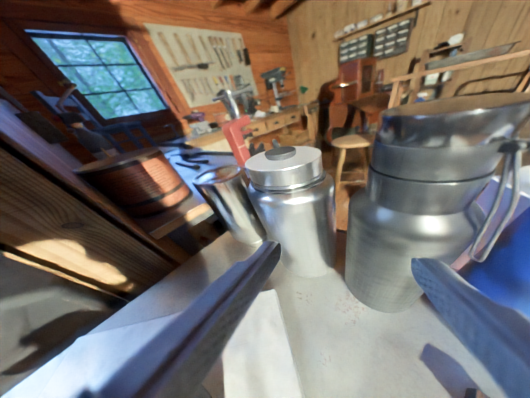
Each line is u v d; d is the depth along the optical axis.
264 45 2.232
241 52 1.995
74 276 0.229
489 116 0.058
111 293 0.267
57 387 0.185
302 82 2.818
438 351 0.161
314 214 0.155
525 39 1.494
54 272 0.214
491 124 0.060
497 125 0.060
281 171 0.132
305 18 2.250
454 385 0.142
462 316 0.056
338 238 0.303
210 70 1.802
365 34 2.033
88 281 0.242
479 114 0.059
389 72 2.134
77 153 1.303
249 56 2.000
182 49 1.555
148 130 1.585
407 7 1.734
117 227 0.249
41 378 0.205
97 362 0.199
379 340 0.176
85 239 0.227
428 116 0.066
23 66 1.042
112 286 0.265
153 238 0.364
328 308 0.210
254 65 2.207
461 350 0.159
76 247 0.222
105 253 0.247
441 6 1.621
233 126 0.457
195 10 1.590
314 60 2.510
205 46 1.684
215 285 0.071
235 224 0.252
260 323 0.201
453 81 1.685
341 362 0.167
